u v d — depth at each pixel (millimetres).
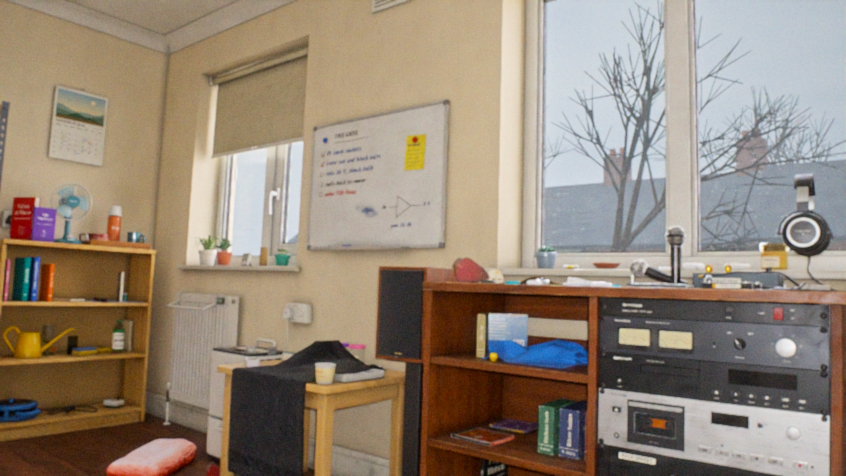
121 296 3342
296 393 2030
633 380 1391
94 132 3476
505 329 1943
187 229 3526
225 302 3051
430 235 2377
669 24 2051
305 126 2936
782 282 1524
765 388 1219
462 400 1879
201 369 3144
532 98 2365
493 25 2296
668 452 1327
